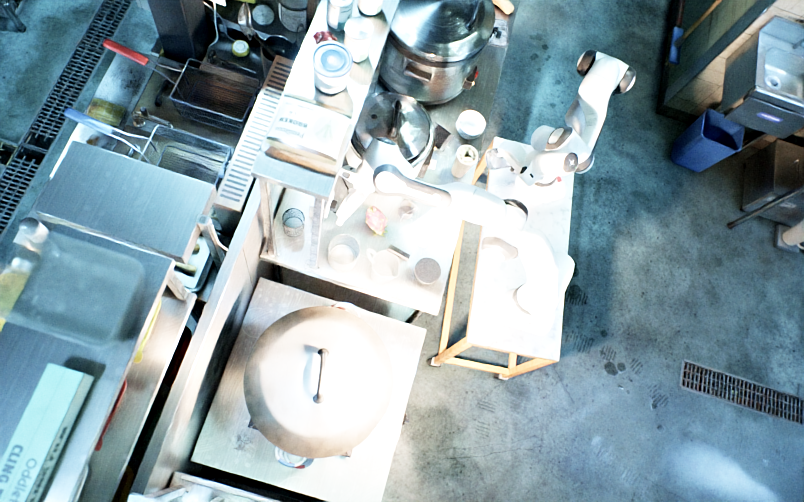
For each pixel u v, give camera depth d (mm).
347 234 2271
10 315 1347
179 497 1962
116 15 3425
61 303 1373
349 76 1771
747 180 3719
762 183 3564
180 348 2015
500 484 2967
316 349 1909
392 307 2952
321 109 1669
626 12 4078
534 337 2460
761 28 3037
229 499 1981
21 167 3150
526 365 2721
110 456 1593
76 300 1381
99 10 3416
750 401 3334
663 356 3328
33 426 1219
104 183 1712
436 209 2497
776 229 3707
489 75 2755
